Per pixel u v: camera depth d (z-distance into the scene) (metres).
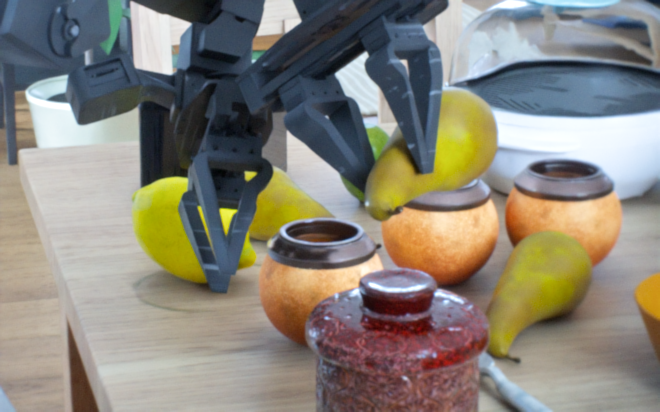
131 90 1.256
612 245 1.407
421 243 1.368
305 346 1.291
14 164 4.409
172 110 1.269
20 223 3.976
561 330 1.315
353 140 1.125
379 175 1.072
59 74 4.448
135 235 1.410
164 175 1.586
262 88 1.136
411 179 1.077
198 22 1.315
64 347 1.787
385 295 1.081
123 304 1.377
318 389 1.107
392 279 1.107
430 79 1.089
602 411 1.181
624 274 1.426
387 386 1.066
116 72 1.254
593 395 1.205
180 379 1.238
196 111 1.244
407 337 1.063
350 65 5.337
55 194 1.648
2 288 3.585
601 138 1.544
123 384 1.231
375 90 5.043
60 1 0.879
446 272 1.376
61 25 0.878
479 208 1.376
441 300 1.116
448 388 1.075
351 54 1.124
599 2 1.593
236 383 1.230
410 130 1.071
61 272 1.457
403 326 1.076
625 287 1.399
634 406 1.188
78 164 1.739
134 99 1.273
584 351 1.277
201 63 1.267
